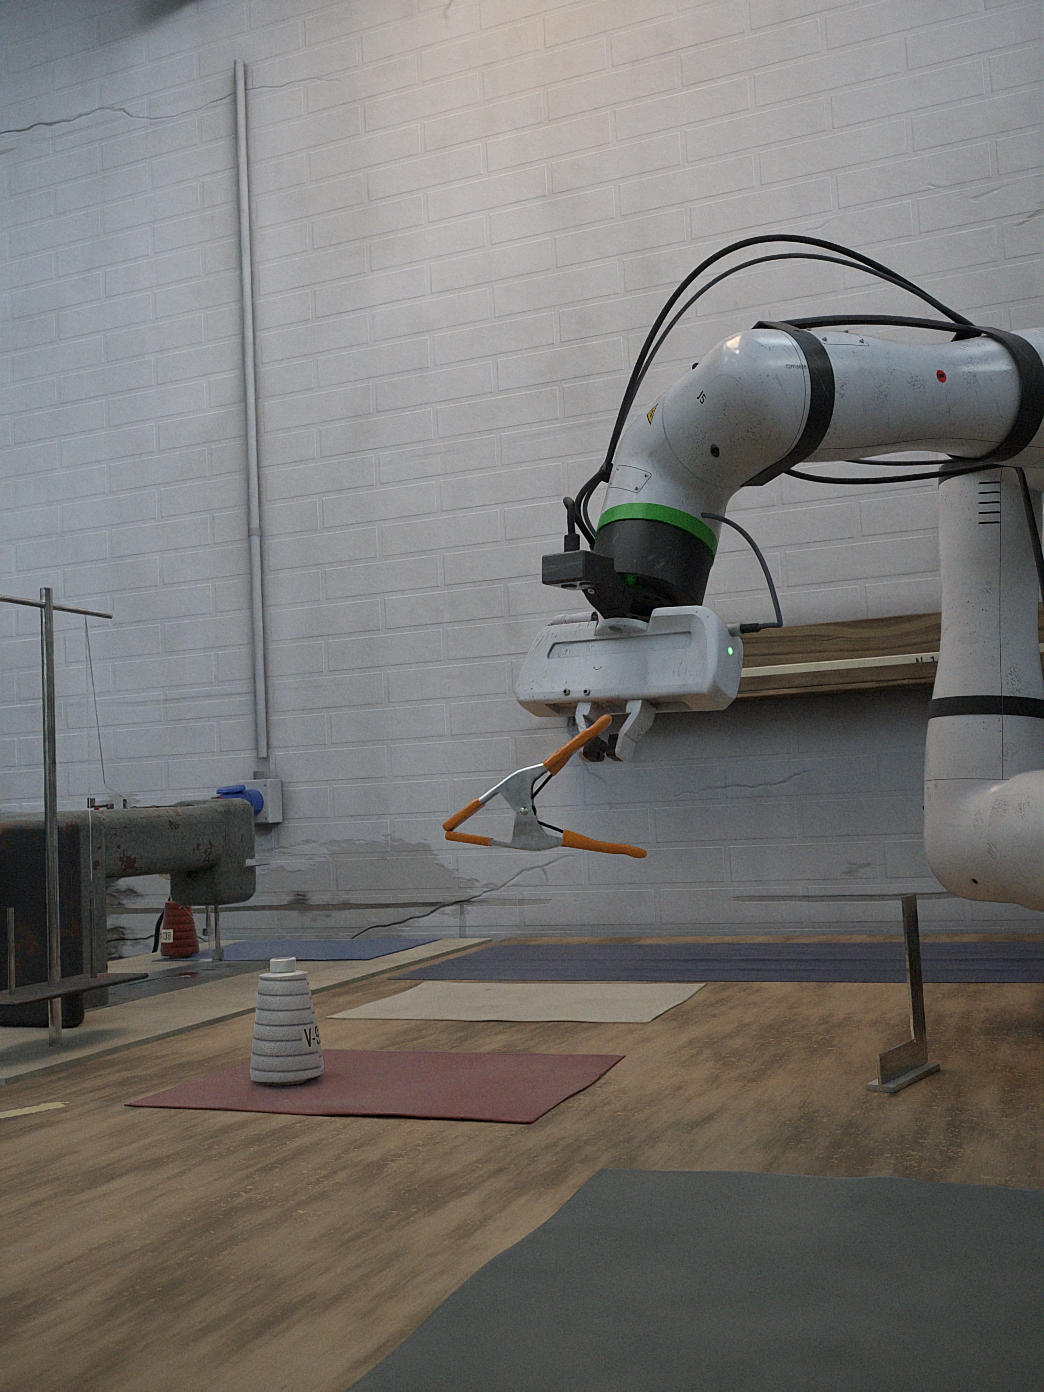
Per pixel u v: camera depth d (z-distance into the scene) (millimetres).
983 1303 629
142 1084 1249
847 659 2204
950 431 1097
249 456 2703
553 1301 658
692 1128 985
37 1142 1043
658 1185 842
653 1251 722
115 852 1861
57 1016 1488
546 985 1765
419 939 2448
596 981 1790
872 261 1140
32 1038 1548
